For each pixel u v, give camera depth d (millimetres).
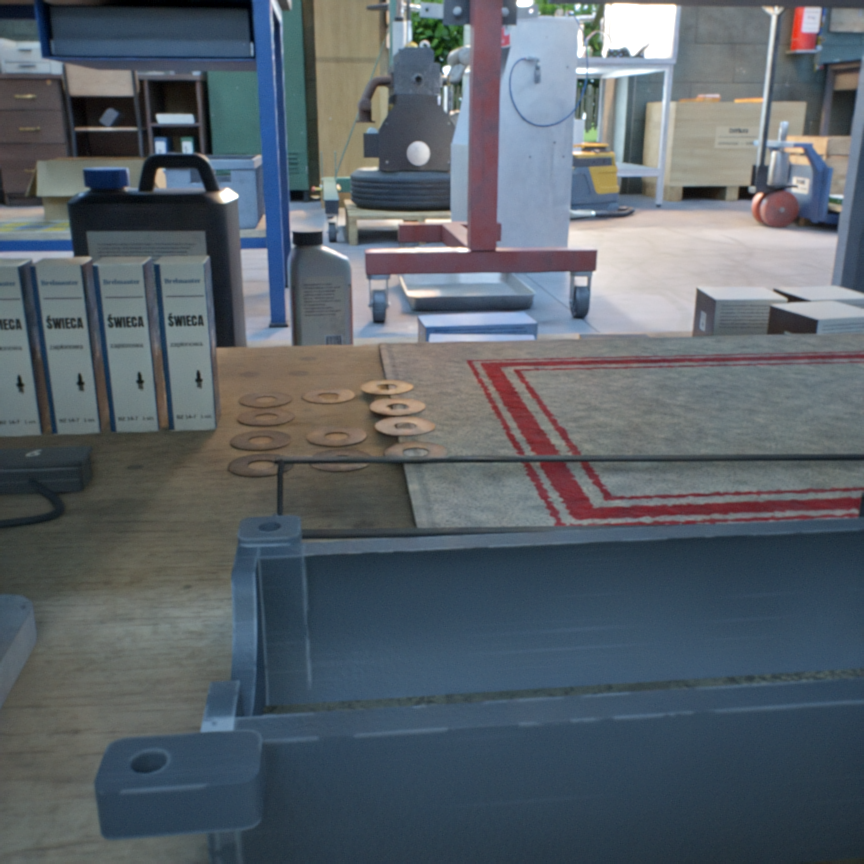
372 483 442
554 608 267
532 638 270
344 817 182
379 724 180
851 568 274
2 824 229
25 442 496
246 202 2357
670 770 188
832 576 274
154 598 337
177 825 162
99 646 306
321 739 176
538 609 267
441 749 180
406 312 2638
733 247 3968
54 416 505
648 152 6417
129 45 2260
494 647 269
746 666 275
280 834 182
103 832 162
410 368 630
